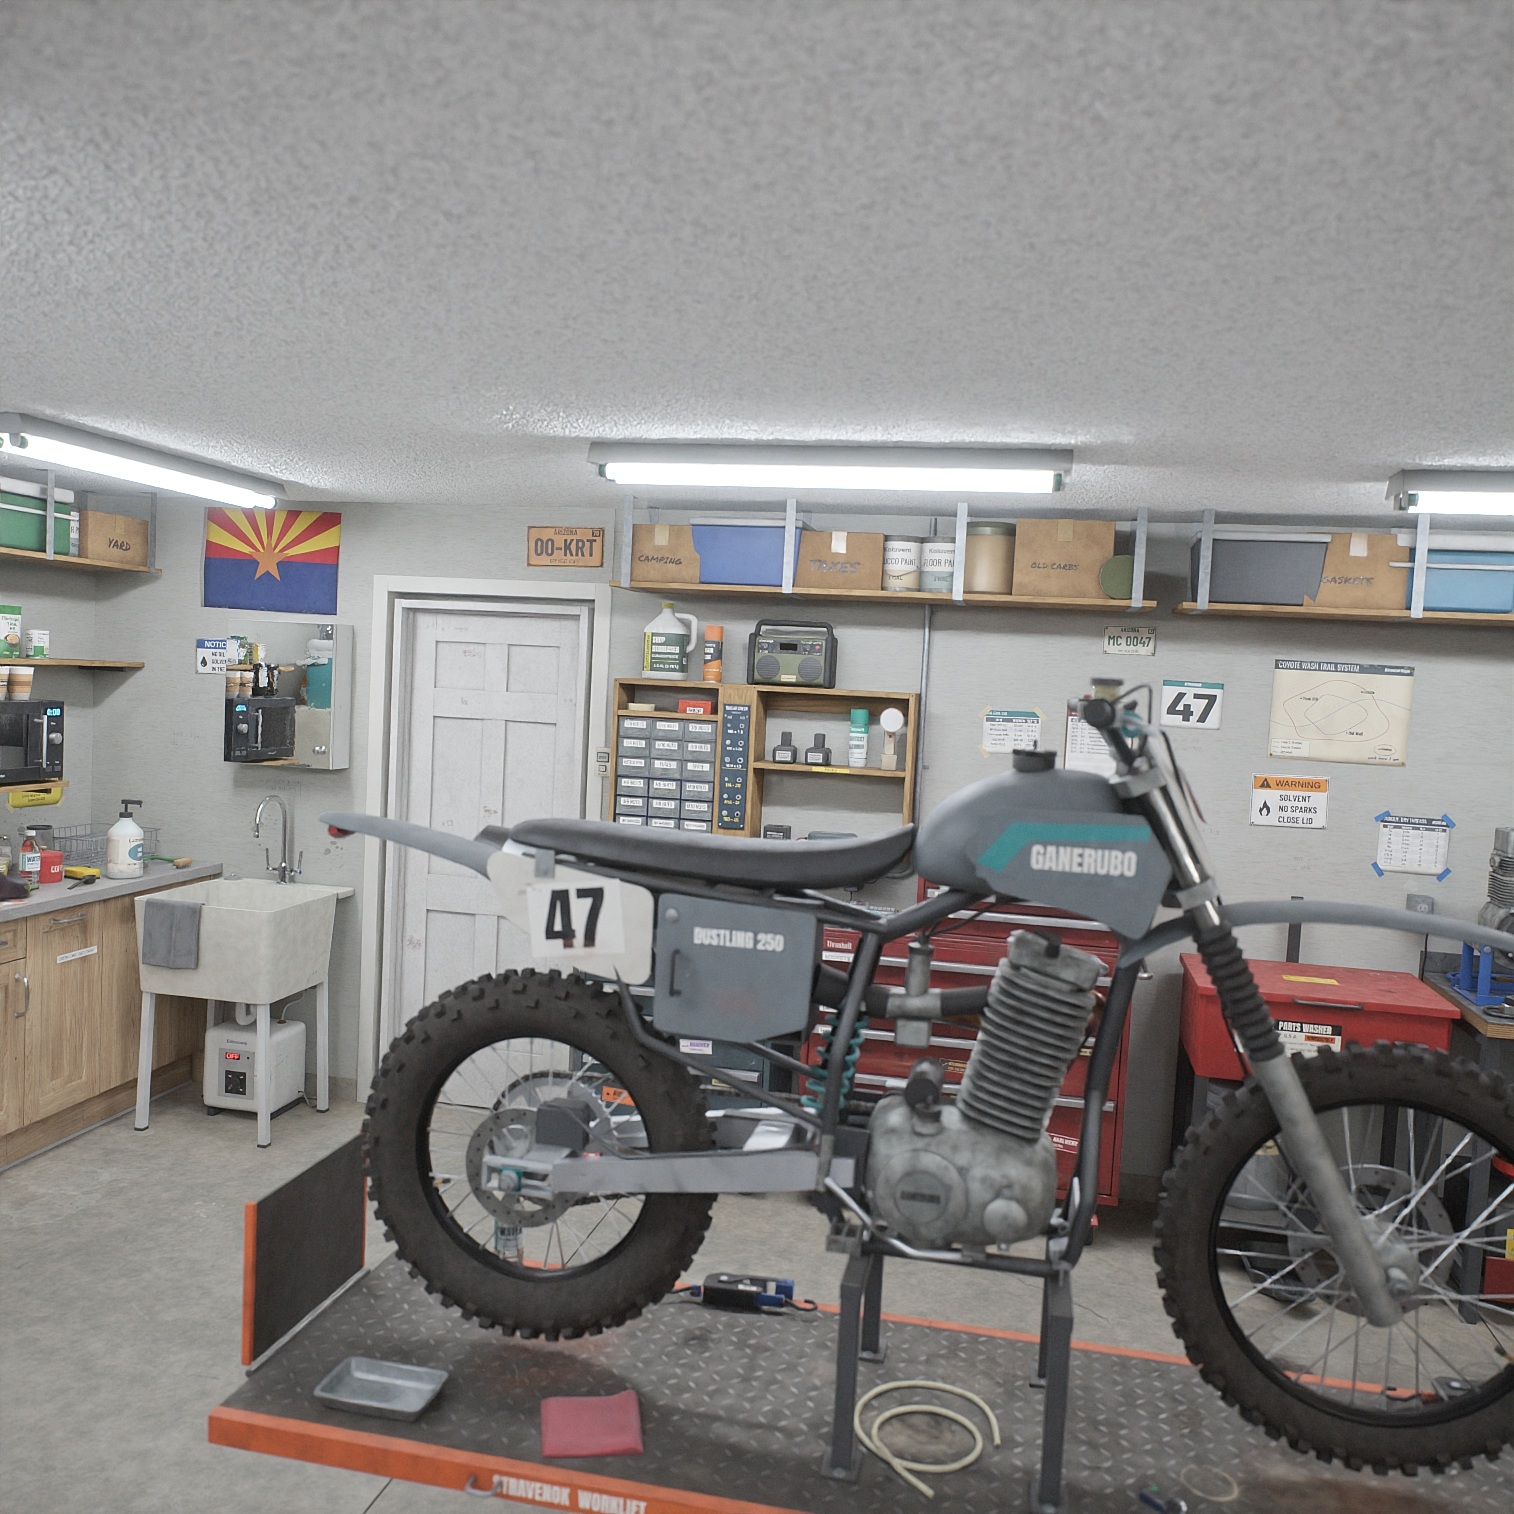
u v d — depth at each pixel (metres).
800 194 1.598
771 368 2.518
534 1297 2.366
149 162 1.600
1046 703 4.563
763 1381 2.355
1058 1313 2.015
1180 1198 2.125
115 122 1.481
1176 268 1.799
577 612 4.898
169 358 2.699
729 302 2.073
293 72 1.334
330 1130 4.848
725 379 2.620
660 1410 2.246
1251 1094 2.109
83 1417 2.974
